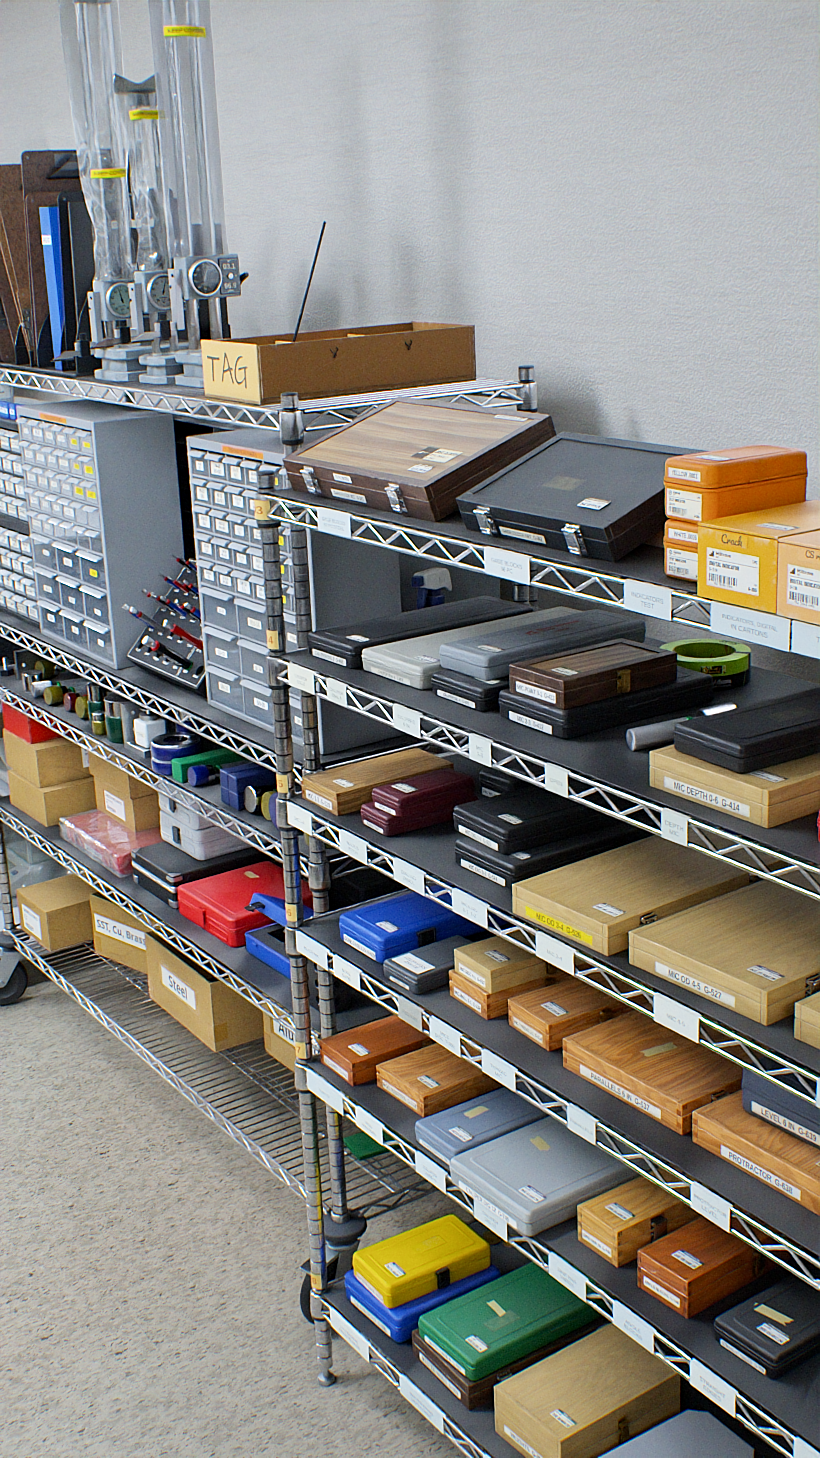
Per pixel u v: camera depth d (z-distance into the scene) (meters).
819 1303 1.910
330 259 3.409
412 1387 2.458
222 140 3.671
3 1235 3.162
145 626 3.199
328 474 2.193
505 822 2.112
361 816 2.345
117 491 3.126
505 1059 2.085
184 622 3.108
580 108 2.709
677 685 2.025
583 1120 1.955
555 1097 1.996
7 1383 2.762
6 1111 3.599
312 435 2.765
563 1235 2.106
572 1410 2.285
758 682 2.138
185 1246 3.104
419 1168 2.305
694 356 2.608
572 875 2.016
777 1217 1.740
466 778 2.311
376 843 2.244
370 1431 2.618
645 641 2.354
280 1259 3.054
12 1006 4.074
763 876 1.620
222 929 3.107
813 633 1.502
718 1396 1.845
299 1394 2.706
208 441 2.762
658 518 1.793
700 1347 1.892
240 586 2.775
